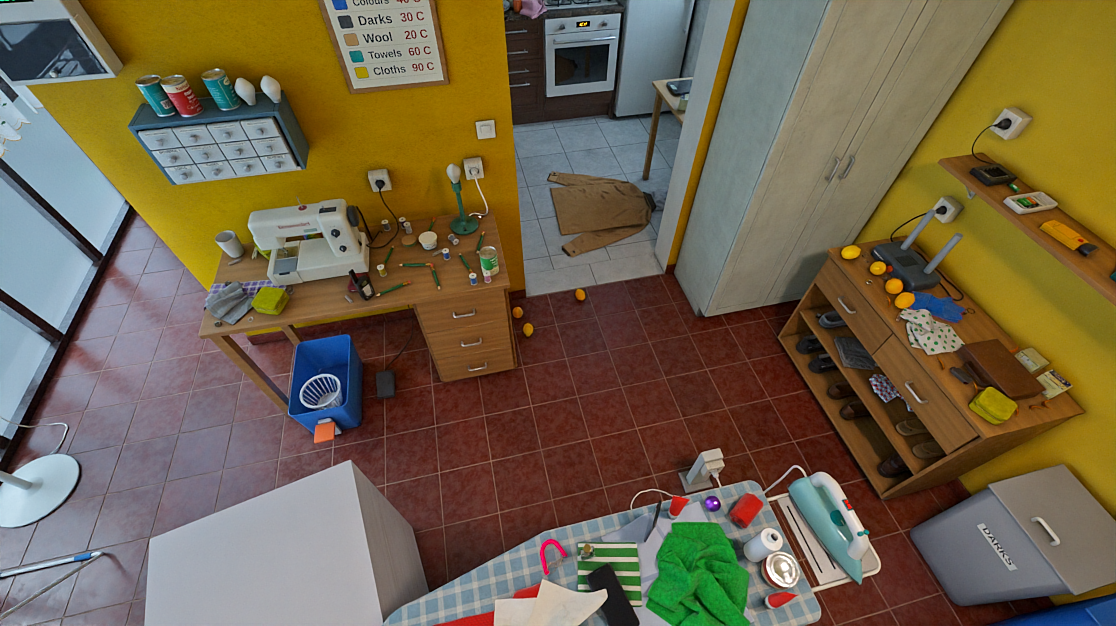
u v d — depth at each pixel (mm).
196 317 2853
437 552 2069
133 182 1882
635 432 2428
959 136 1942
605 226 3391
